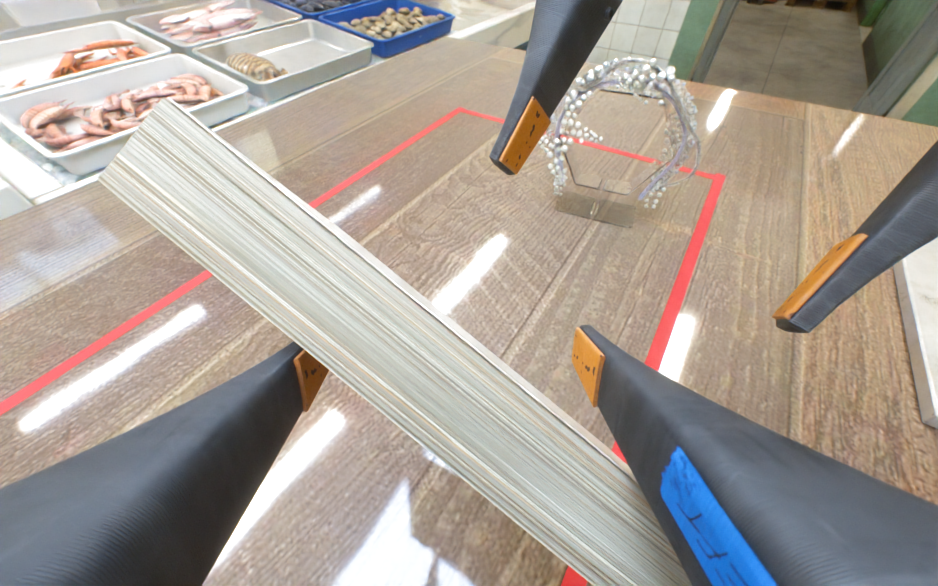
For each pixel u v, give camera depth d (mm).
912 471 267
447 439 73
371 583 225
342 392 309
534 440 74
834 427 289
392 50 1100
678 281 394
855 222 462
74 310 368
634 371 71
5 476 265
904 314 359
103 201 493
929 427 289
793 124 649
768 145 597
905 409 299
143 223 461
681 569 74
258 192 74
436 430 73
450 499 255
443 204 488
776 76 3387
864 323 357
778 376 319
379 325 74
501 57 896
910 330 343
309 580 226
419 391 73
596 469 74
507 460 73
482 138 614
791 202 491
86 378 317
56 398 305
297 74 888
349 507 252
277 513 250
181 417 56
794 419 293
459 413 74
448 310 368
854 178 531
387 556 234
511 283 392
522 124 96
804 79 3336
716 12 2146
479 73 821
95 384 314
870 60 3505
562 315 363
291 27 1068
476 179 529
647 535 74
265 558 233
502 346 339
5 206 507
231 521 56
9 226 457
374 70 834
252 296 73
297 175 536
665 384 66
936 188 56
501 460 73
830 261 65
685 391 64
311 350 74
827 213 475
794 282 393
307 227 74
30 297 379
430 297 379
